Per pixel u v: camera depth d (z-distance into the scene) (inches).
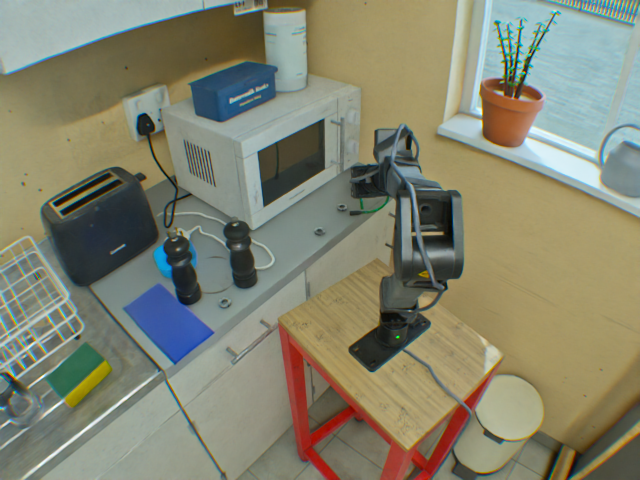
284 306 42.10
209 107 38.50
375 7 40.94
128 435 30.87
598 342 43.05
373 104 48.35
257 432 49.98
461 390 30.69
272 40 41.40
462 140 41.62
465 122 43.62
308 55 50.61
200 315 34.66
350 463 57.71
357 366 32.69
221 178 41.26
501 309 51.26
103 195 35.52
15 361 30.08
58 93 35.61
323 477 56.05
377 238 53.01
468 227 48.51
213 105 37.98
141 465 33.78
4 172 34.23
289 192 44.41
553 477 49.90
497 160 41.50
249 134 37.09
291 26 40.29
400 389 31.00
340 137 44.89
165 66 44.27
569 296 43.26
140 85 42.90
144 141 46.68
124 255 38.70
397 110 46.60
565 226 39.69
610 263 37.78
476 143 40.70
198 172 43.89
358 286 39.39
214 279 37.93
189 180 46.31
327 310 37.18
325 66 49.86
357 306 37.51
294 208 46.21
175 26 42.67
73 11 23.45
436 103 42.81
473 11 38.09
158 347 31.94
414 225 21.15
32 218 38.77
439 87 41.53
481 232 47.59
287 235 42.67
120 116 42.67
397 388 31.08
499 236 46.13
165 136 48.76
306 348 34.09
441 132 42.80
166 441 35.47
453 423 41.19
